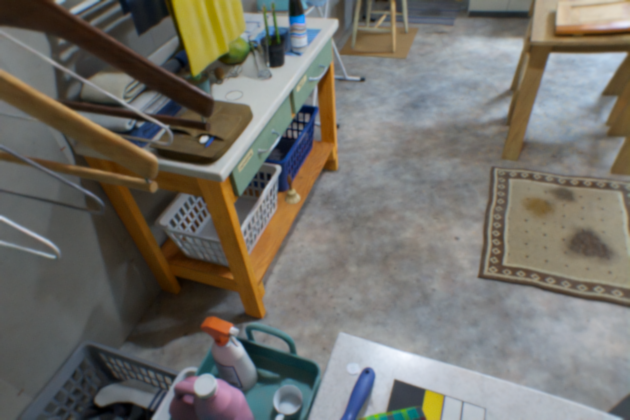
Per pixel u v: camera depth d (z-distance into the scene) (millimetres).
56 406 1698
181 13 1283
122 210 1742
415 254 2177
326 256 2220
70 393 1687
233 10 1532
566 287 1956
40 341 1563
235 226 1554
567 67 3282
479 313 1915
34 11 465
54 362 1640
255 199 2236
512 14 3947
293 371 1098
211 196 1460
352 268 2150
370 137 2913
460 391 791
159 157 1418
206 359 1084
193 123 501
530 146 2685
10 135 1320
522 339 1813
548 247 2126
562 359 1742
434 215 2353
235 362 986
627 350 1754
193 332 1981
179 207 1966
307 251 2256
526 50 2333
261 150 1566
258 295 1889
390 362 840
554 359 1745
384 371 829
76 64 1477
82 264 1665
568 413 753
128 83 1400
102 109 542
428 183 2538
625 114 2527
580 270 2018
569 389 1663
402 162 2696
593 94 3002
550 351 1768
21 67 1316
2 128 1296
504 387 789
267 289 2109
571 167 2518
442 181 2539
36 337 1544
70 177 1538
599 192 2351
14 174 1352
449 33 3888
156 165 404
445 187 2500
